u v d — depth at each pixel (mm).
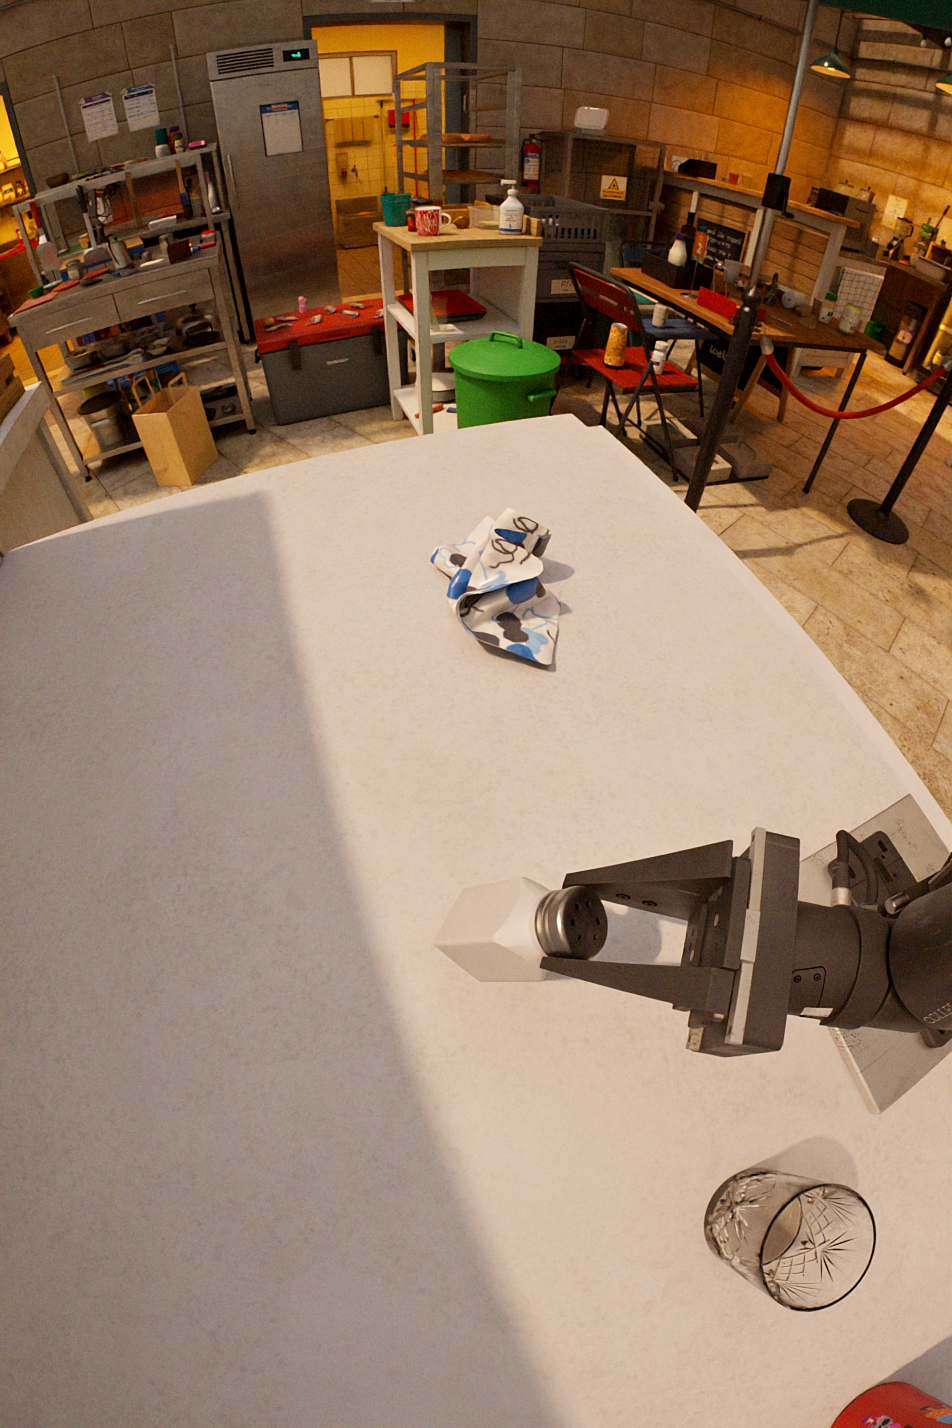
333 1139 313
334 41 3552
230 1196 282
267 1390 196
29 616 610
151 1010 358
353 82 4022
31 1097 303
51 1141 286
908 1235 240
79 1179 273
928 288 3247
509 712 527
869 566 1895
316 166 2458
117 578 647
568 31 2393
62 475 1146
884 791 472
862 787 475
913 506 2206
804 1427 160
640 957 393
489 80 2627
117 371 1916
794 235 2556
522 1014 370
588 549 671
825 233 2353
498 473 772
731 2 2223
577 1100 332
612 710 529
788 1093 323
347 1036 358
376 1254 266
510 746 505
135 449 2394
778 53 2579
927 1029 319
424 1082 340
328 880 429
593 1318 236
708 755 499
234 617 601
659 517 717
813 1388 180
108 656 568
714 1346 215
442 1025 365
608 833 455
